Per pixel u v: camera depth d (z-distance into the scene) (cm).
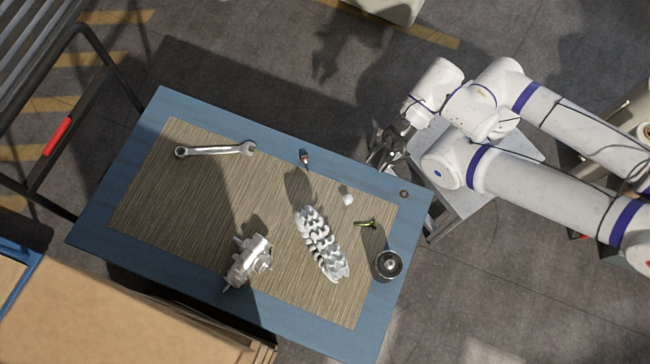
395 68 237.8
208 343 78.1
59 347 77.3
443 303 200.1
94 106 225.6
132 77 231.5
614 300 202.8
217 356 77.4
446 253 207.2
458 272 204.6
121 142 220.0
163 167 148.8
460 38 244.9
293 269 139.4
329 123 226.5
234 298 136.2
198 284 137.3
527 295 202.3
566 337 197.1
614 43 246.5
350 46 241.3
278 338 193.4
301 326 134.2
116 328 78.5
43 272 81.1
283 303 136.2
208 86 231.2
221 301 135.9
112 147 219.0
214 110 156.0
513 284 203.7
